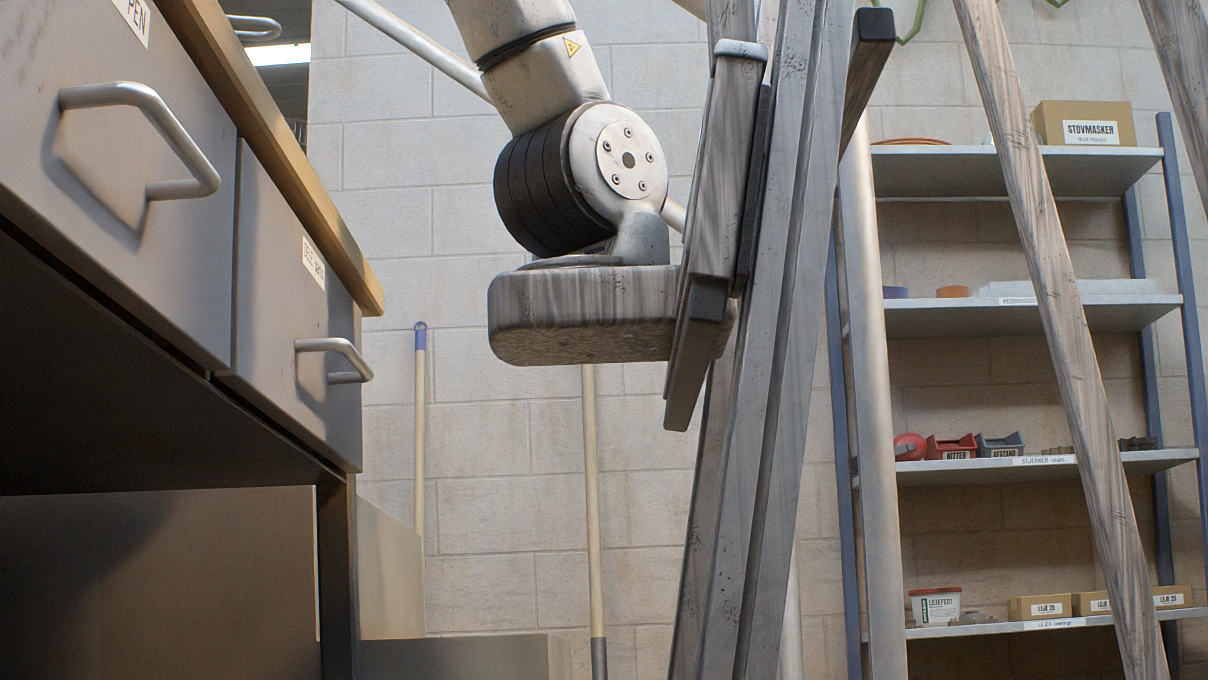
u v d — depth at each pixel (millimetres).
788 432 935
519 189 1219
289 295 1023
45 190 538
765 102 959
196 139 770
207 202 795
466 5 1181
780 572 921
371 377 1157
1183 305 3544
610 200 1192
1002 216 3926
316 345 1040
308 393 1085
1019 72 3996
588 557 3499
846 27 979
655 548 3727
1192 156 1018
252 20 819
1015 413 3847
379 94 3854
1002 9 4022
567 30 1204
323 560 1331
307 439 1119
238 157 882
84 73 581
